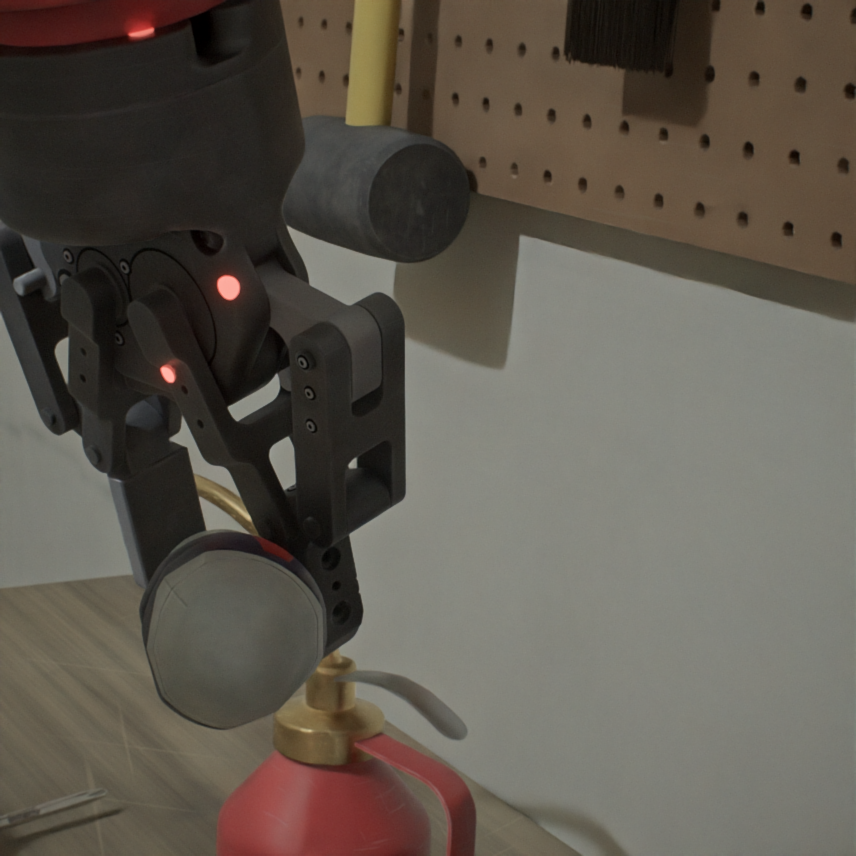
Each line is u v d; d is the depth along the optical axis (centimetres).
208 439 48.9
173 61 44.0
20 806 91.4
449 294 97.2
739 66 74.1
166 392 50.7
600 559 87.9
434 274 98.2
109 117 44.2
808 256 71.6
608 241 85.9
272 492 49.1
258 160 46.2
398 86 95.5
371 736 73.5
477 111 89.5
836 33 69.5
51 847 87.5
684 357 82.0
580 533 89.1
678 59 77.1
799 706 77.2
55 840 88.2
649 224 79.4
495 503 94.9
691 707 83.0
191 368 48.1
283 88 46.8
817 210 71.0
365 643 106.7
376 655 105.7
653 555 84.6
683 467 82.5
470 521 96.9
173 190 45.2
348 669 73.7
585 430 88.2
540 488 91.5
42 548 148.3
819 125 70.6
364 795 73.2
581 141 82.9
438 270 97.9
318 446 46.6
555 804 92.1
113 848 87.7
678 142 77.4
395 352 46.6
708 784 82.3
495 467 94.7
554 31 84.0
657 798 85.4
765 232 73.5
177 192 45.2
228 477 119.9
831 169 70.2
